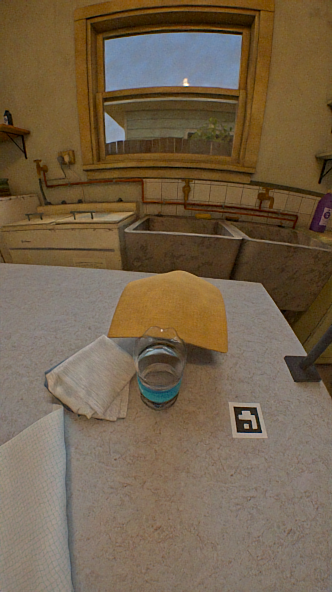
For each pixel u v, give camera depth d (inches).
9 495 4.76
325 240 30.51
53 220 33.02
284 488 5.78
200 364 12.57
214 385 11.09
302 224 40.68
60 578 2.67
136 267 31.00
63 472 5.87
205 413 9.48
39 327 15.18
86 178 41.39
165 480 6.56
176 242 27.24
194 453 7.63
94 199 44.46
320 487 5.44
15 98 29.58
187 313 11.09
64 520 4.40
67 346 13.53
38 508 4.40
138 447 7.85
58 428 7.23
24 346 13.09
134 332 10.59
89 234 31.04
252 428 8.54
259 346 14.00
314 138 29.26
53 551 3.30
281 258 26.34
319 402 9.36
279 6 15.10
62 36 21.79
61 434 7.16
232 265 29.03
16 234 32.50
